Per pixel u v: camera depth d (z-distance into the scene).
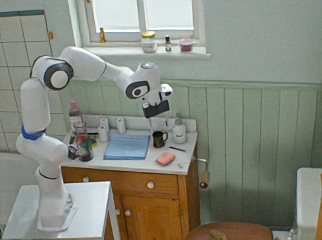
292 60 2.322
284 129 2.519
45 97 1.857
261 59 2.358
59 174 2.018
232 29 2.311
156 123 2.646
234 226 2.457
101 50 2.571
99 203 2.156
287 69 2.353
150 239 2.668
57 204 2.028
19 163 2.992
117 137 2.604
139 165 2.404
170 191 2.448
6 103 2.853
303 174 2.195
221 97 2.506
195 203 2.740
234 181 2.772
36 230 2.029
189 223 2.566
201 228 2.470
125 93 2.069
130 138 2.590
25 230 2.033
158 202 2.503
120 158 2.461
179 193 2.439
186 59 2.451
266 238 2.356
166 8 2.498
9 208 3.136
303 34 2.239
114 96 2.649
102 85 2.629
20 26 2.550
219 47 2.376
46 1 2.449
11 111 2.876
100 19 2.575
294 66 2.336
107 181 2.508
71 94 2.707
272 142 2.578
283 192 2.736
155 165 2.392
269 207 2.816
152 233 2.638
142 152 2.483
